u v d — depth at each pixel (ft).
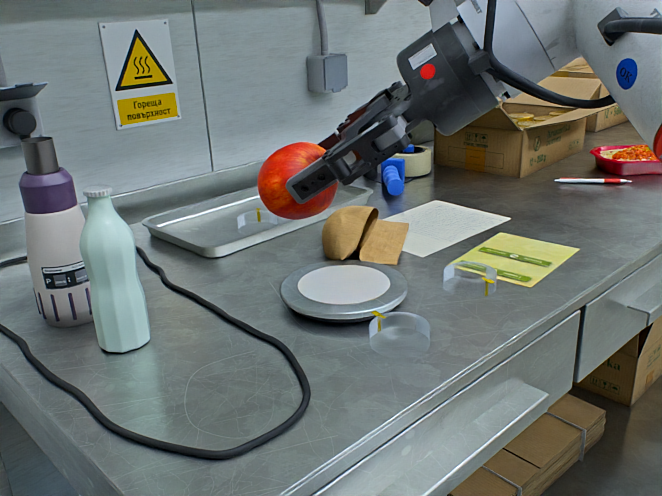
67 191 2.549
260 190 1.737
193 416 2.089
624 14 1.234
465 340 2.463
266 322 2.659
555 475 4.834
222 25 4.047
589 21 1.339
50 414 2.135
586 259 3.134
